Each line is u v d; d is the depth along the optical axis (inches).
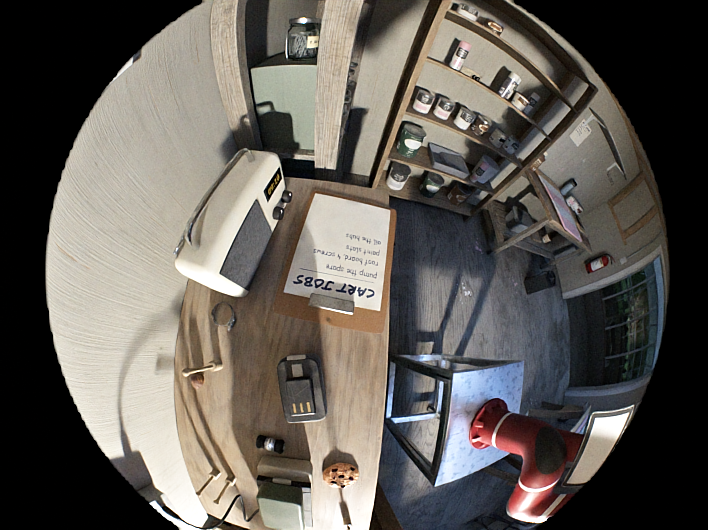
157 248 8.49
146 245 7.39
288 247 14.97
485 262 63.31
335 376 12.39
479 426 16.33
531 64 10.11
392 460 35.93
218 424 9.16
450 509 27.46
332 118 13.41
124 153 3.46
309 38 7.99
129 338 5.67
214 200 8.69
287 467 8.09
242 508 5.56
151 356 7.48
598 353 54.66
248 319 12.53
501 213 62.04
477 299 57.10
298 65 9.65
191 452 7.14
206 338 11.29
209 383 10.19
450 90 31.15
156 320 8.53
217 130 11.45
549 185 41.18
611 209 33.51
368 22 15.69
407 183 62.08
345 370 12.66
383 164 46.86
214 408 9.58
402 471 34.71
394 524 9.68
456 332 51.78
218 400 9.91
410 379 45.00
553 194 39.30
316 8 11.26
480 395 18.64
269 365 11.76
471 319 54.19
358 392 12.25
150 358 7.33
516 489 5.15
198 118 8.45
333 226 16.19
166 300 9.74
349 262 15.33
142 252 7.09
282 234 15.25
